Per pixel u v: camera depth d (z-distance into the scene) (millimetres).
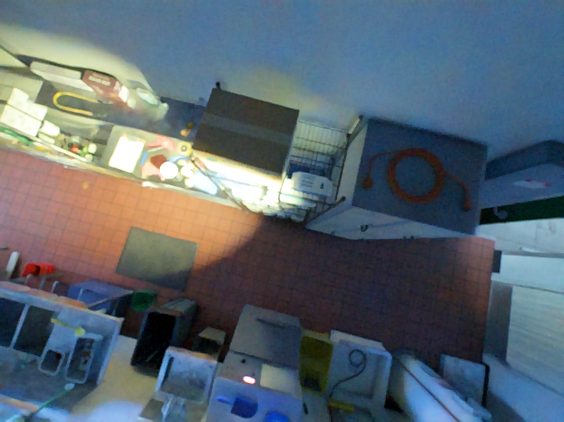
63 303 1828
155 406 1696
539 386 2042
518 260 2486
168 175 1809
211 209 2853
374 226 1432
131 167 1993
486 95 816
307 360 2284
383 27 675
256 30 791
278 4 685
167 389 1814
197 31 857
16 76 1540
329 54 812
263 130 943
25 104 1386
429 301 2698
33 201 2862
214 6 742
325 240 2800
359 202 1041
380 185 1053
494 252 2773
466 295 2709
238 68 997
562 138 927
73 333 1809
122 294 2513
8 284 2058
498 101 829
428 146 1082
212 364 1803
